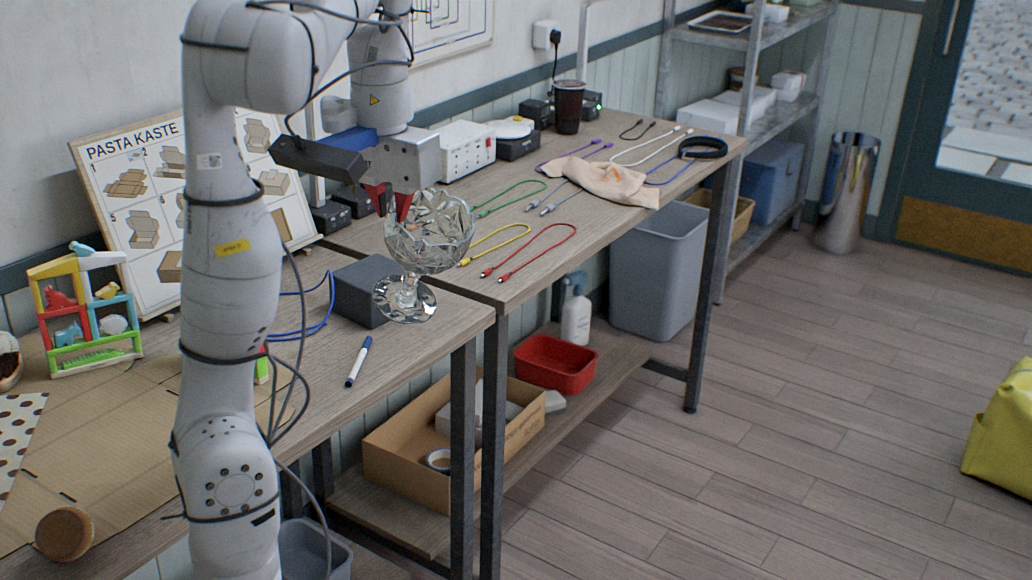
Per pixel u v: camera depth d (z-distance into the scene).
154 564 2.113
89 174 1.634
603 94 3.228
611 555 2.536
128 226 1.686
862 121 4.185
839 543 2.602
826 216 4.165
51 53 1.593
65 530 1.169
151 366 1.596
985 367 3.419
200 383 0.994
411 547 2.323
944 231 4.166
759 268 4.060
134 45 1.716
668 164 2.516
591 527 2.628
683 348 3.470
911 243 4.265
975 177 4.016
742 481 2.821
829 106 4.239
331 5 0.922
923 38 3.921
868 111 4.155
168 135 1.754
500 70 2.691
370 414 2.632
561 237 2.098
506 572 2.470
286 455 1.424
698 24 3.466
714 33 3.395
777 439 3.006
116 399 1.510
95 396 1.516
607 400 3.166
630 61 3.324
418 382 2.785
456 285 1.889
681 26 3.476
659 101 3.569
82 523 1.174
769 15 3.574
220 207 0.885
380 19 1.112
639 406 3.141
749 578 2.478
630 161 2.527
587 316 3.099
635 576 2.472
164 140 1.747
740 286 3.910
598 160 2.526
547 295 3.302
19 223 1.630
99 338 1.567
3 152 1.572
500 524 2.156
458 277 1.917
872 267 4.102
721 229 2.833
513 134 2.505
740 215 3.834
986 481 2.855
